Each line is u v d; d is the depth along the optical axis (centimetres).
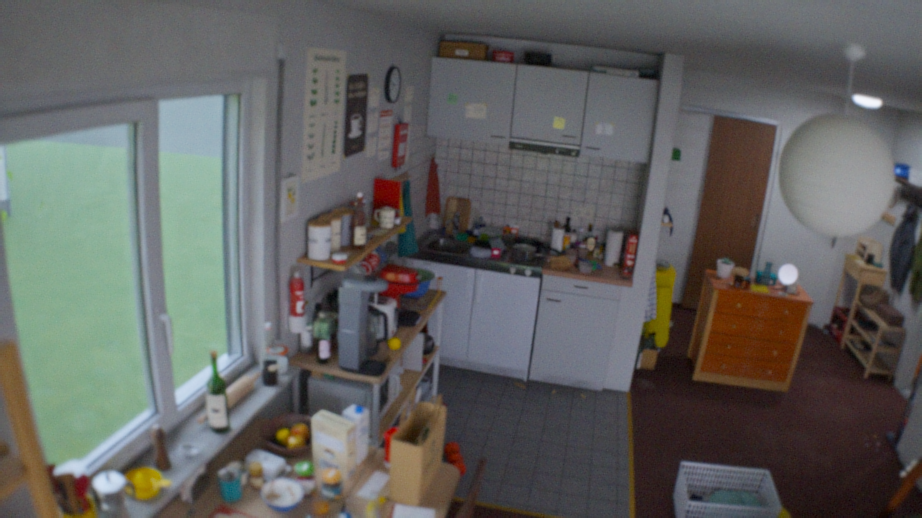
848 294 573.0
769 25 161.9
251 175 233.5
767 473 310.5
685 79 564.0
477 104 434.7
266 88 223.4
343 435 209.0
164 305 190.6
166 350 190.9
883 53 160.4
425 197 475.8
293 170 256.5
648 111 407.8
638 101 407.7
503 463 350.8
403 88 383.4
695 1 145.3
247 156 229.7
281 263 258.0
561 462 354.9
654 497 323.8
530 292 430.0
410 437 220.0
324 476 199.7
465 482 330.9
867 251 532.0
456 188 487.7
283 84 229.6
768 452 367.4
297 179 257.9
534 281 427.3
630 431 391.2
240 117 222.2
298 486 199.4
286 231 258.5
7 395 85.8
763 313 440.9
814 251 569.9
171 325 184.0
